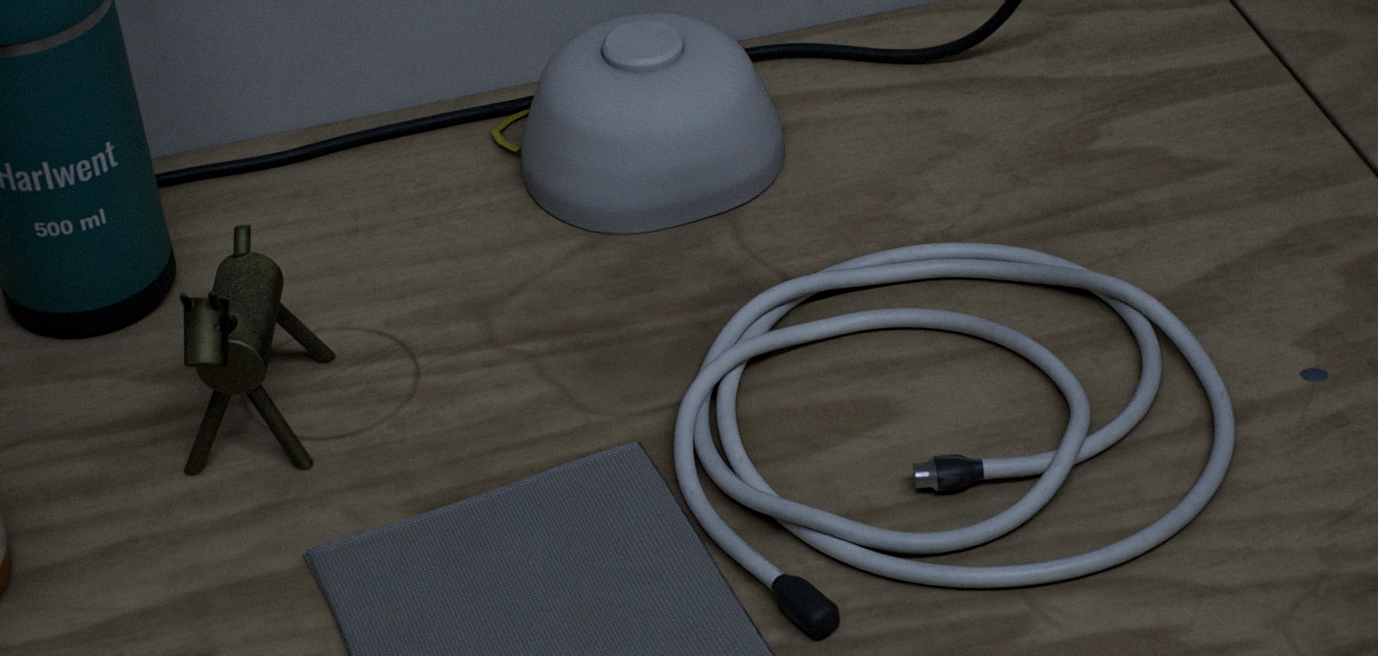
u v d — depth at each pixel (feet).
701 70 3.851
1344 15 4.179
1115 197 3.844
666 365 3.618
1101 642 3.147
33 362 3.728
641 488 3.410
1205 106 4.010
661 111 3.802
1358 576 3.202
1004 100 4.063
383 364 3.666
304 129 4.144
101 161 3.609
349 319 3.752
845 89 4.119
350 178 4.028
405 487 3.459
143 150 3.693
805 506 3.293
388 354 3.682
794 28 4.285
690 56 3.874
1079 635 3.159
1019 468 3.358
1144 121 3.990
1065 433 3.373
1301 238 3.735
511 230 3.891
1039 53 4.158
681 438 3.433
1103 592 3.213
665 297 3.737
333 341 3.715
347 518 3.420
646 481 3.421
